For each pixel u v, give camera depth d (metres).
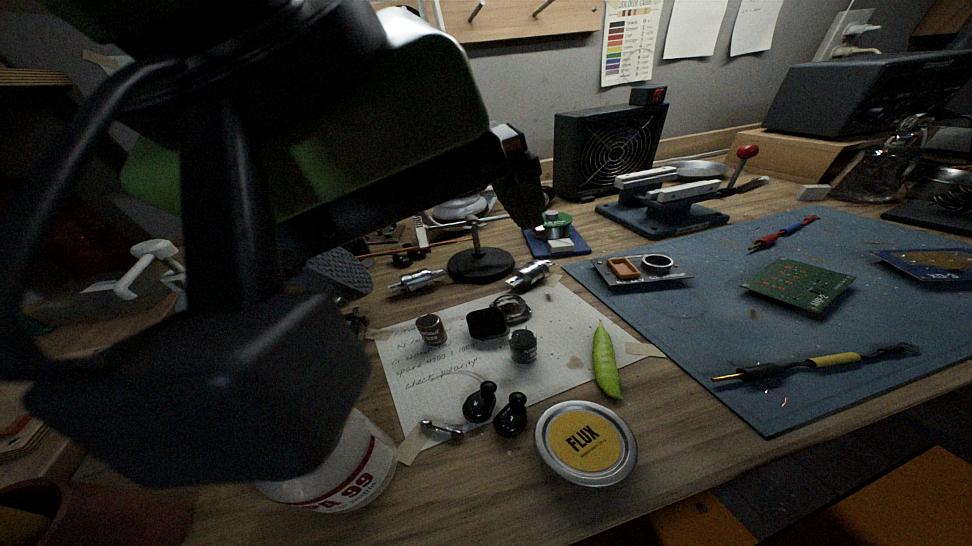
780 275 0.314
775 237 0.376
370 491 0.180
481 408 0.223
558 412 0.207
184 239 0.050
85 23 0.058
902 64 0.409
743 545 0.660
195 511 0.196
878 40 0.676
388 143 0.087
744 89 0.666
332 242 0.115
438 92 0.080
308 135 0.079
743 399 0.221
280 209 0.095
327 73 0.066
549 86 0.550
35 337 0.365
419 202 0.112
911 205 0.413
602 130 0.511
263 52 0.058
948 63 0.423
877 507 0.256
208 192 0.052
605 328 0.293
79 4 0.054
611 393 0.229
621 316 0.302
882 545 0.237
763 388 0.226
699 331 0.277
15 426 0.244
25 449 0.237
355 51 0.068
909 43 0.704
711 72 0.618
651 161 0.537
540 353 0.275
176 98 0.059
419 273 0.359
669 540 0.678
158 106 0.061
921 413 0.858
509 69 0.514
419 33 0.074
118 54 0.382
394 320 0.331
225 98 0.058
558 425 0.200
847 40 0.636
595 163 0.505
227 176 0.052
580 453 0.185
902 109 0.462
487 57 0.493
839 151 0.471
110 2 0.054
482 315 0.293
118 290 0.205
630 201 0.485
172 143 0.071
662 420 0.217
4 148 0.411
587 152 0.487
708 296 0.314
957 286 0.293
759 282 0.308
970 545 0.233
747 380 0.228
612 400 0.232
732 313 0.291
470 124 0.091
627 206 0.488
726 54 0.601
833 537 0.243
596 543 0.685
